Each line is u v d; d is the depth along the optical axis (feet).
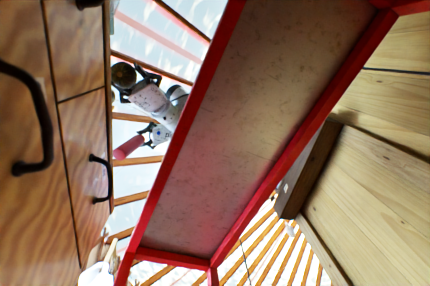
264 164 2.157
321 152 2.435
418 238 1.509
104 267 5.246
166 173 1.927
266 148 2.067
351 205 2.117
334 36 1.643
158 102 2.129
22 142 0.781
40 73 0.822
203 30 6.197
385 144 1.794
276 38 1.601
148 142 3.110
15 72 0.617
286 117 1.931
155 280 10.113
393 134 1.798
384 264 1.717
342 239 2.166
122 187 7.766
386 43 1.991
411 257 1.535
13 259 0.823
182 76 6.777
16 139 0.751
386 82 1.933
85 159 1.322
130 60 5.452
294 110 1.906
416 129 1.626
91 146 1.382
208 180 2.171
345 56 1.728
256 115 1.886
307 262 15.418
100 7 1.228
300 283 15.512
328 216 2.406
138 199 7.959
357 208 2.044
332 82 1.785
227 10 1.376
